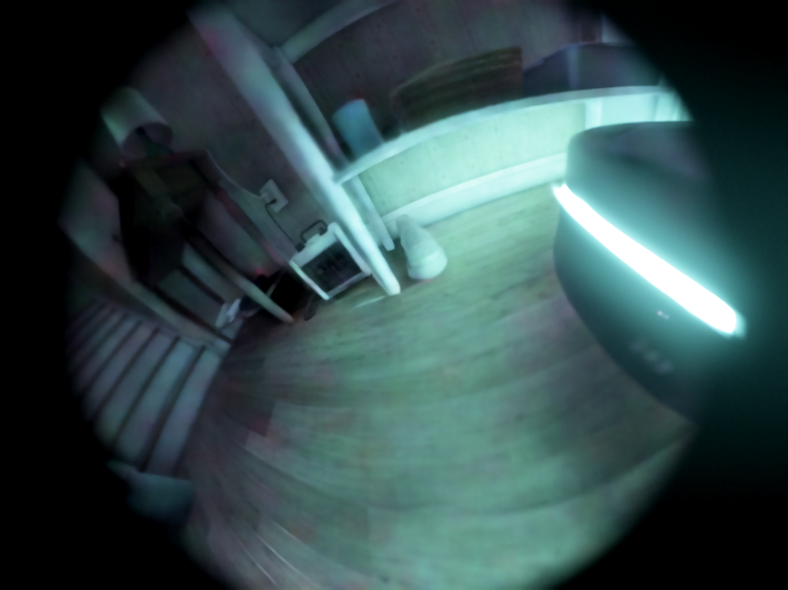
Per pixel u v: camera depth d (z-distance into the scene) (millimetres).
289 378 400
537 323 216
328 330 472
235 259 699
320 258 471
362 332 405
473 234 464
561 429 106
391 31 178
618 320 88
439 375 250
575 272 155
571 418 107
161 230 285
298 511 133
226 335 872
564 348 166
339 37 182
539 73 126
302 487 169
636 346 66
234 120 288
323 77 262
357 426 239
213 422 389
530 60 177
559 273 204
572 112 248
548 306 221
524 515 61
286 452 233
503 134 372
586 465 62
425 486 133
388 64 250
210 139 302
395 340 344
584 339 153
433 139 414
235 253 672
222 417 391
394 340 345
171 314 552
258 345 642
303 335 516
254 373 499
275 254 618
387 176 507
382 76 275
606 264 97
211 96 206
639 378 61
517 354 206
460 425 179
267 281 680
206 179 337
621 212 66
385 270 388
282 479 185
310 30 136
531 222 372
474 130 379
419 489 132
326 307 567
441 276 410
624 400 74
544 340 193
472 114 169
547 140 349
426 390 241
